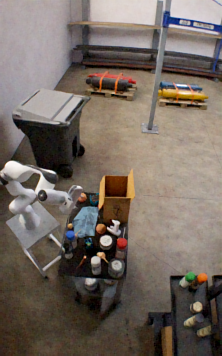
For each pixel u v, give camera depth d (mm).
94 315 2130
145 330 2030
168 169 3726
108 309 2183
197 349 1193
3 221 2881
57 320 2065
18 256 2548
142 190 3384
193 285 1461
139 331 2023
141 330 2030
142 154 3967
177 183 3511
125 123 4644
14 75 3483
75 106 2976
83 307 2185
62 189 3336
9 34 3040
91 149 4009
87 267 1586
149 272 2498
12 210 1679
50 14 4572
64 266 1581
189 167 3783
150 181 3520
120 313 2156
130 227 2928
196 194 3363
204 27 2949
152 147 4119
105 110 4994
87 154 3910
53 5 4634
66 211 1421
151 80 6392
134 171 3661
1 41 2864
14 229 1952
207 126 4749
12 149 3780
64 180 3464
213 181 3570
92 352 1856
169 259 2617
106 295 2025
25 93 4038
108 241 1668
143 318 2121
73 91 5659
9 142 3640
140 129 4512
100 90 5344
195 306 1356
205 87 6339
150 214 3083
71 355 1821
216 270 2505
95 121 4657
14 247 2628
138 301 2254
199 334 1239
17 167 1394
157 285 2386
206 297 1450
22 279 2350
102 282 2117
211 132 4591
